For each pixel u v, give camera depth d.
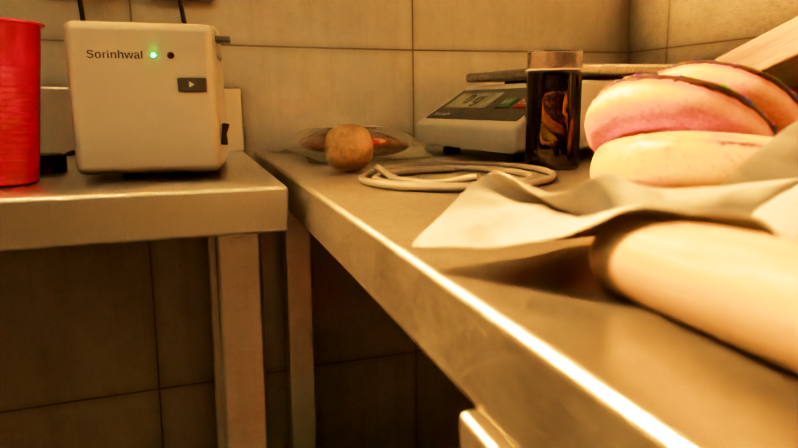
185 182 0.585
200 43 0.590
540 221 0.254
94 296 0.944
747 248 0.172
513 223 0.266
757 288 0.161
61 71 0.889
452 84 1.070
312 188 0.541
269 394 1.048
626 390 0.159
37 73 0.571
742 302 0.165
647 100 0.349
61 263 0.924
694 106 0.339
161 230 0.531
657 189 0.281
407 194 0.499
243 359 0.599
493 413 0.220
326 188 0.538
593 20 1.136
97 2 0.891
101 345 0.957
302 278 0.957
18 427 0.938
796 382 0.164
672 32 1.061
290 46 0.979
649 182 0.340
